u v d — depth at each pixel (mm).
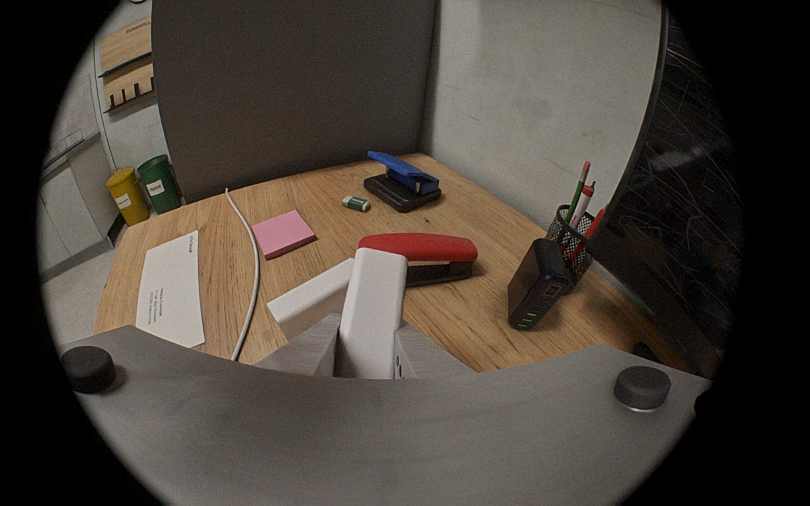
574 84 269
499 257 328
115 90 797
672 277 106
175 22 189
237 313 223
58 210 540
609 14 154
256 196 410
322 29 354
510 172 447
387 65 473
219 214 359
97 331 136
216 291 240
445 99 529
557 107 314
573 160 323
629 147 229
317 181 466
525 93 355
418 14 417
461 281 289
